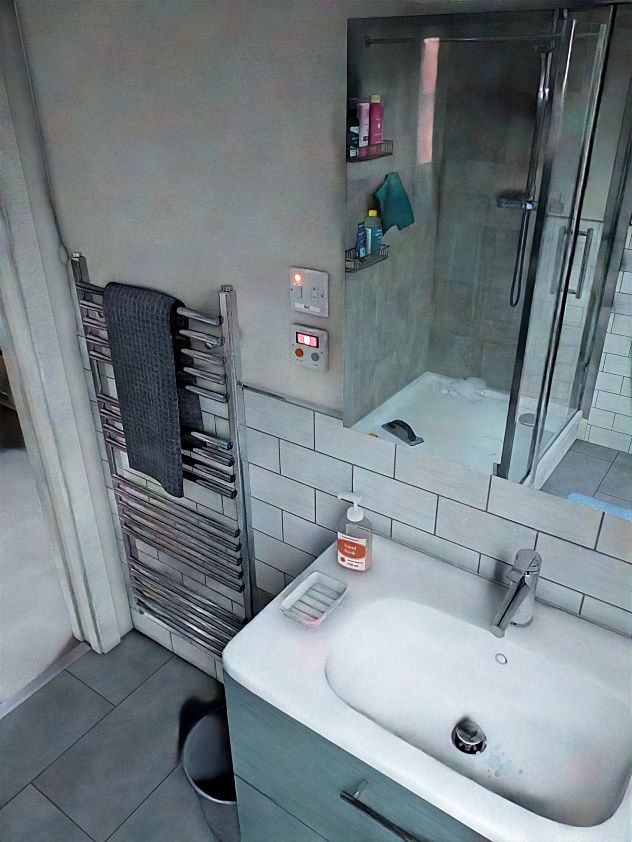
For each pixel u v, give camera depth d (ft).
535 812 3.417
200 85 4.142
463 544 4.343
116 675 7.117
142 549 6.847
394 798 3.359
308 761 3.708
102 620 7.195
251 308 4.645
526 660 3.850
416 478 4.353
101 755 6.297
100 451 6.555
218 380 4.607
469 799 3.043
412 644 4.272
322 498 4.955
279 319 4.534
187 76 4.172
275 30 3.698
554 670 3.759
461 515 4.258
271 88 3.858
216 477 5.082
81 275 5.144
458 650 4.117
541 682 3.837
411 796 3.266
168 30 4.117
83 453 6.422
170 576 6.718
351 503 4.803
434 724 3.886
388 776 3.231
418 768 3.178
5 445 11.426
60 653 7.389
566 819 3.371
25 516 9.630
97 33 4.462
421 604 4.151
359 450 4.548
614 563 3.760
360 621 4.089
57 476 6.273
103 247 5.320
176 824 5.720
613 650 3.800
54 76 4.867
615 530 3.675
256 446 5.157
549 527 3.914
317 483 4.921
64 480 6.308
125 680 7.058
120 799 5.919
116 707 6.764
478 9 3.065
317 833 3.991
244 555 5.333
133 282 5.276
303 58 3.667
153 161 4.630
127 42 4.343
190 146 4.384
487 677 4.043
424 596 4.196
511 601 3.714
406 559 4.508
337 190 3.873
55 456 6.162
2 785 6.044
